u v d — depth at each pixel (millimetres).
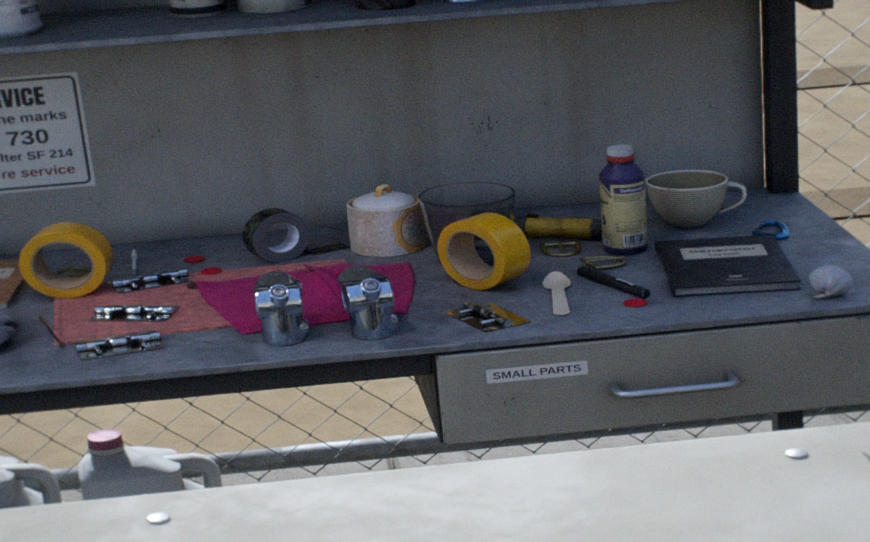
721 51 3039
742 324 2580
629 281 2728
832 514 833
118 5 2898
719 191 2910
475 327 2581
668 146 3087
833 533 816
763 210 3016
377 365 2538
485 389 2553
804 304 2597
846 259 2767
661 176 2985
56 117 2948
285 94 2979
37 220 3005
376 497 875
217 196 3026
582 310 2624
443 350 2529
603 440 3481
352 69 2978
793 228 2919
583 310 2624
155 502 884
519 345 2551
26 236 3012
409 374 2549
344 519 855
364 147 3026
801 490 857
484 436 2578
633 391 2540
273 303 2532
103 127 2963
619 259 2814
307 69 2969
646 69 3035
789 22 2996
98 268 2762
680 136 3083
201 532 851
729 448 905
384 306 2548
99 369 2512
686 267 2727
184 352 2555
